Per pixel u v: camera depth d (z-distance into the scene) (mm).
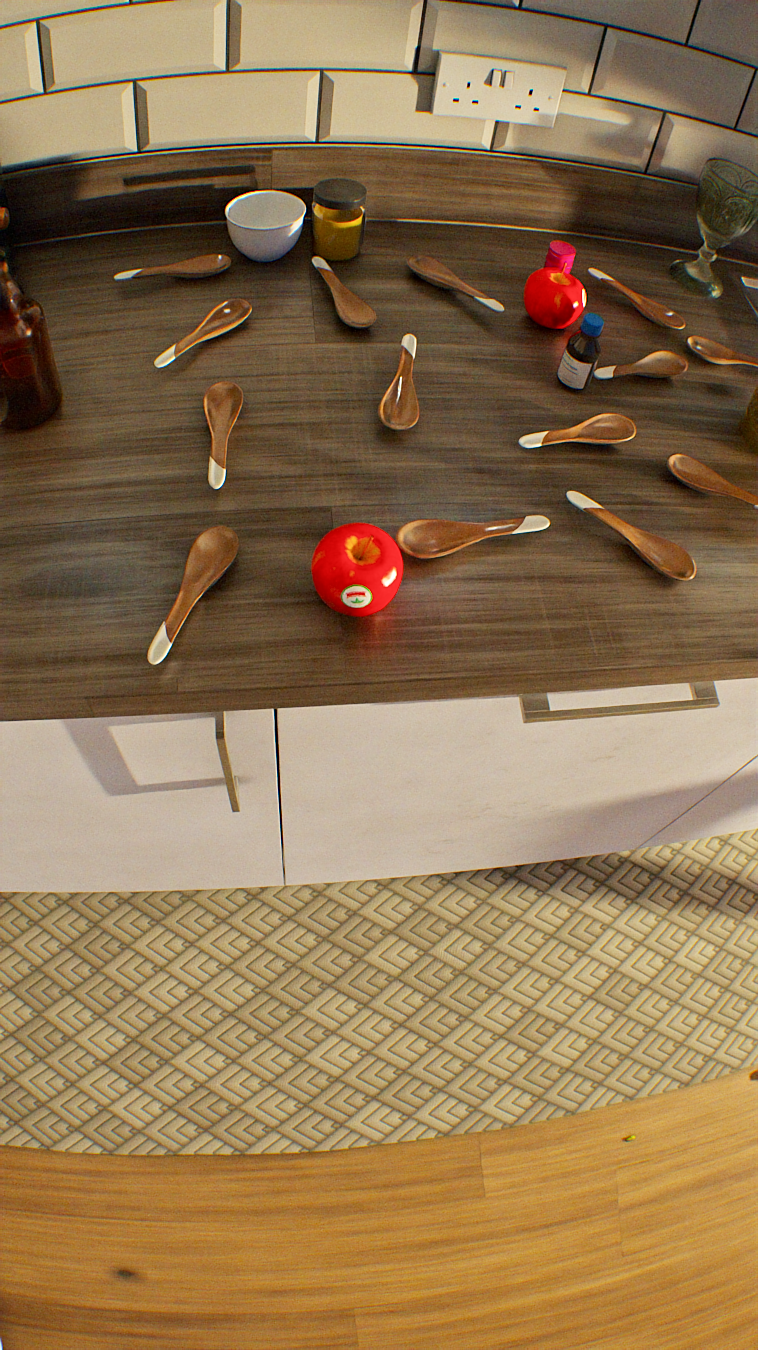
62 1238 1068
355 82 707
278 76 692
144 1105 1205
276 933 1373
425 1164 1207
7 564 616
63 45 600
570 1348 1030
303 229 856
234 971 1336
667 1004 1359
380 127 766
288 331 764
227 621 610
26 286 783
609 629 637
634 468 721
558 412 744
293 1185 1171
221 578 626
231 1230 1120
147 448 681
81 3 558
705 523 700
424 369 753
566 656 622
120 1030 1264
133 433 688
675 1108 1269
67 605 604
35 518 639
